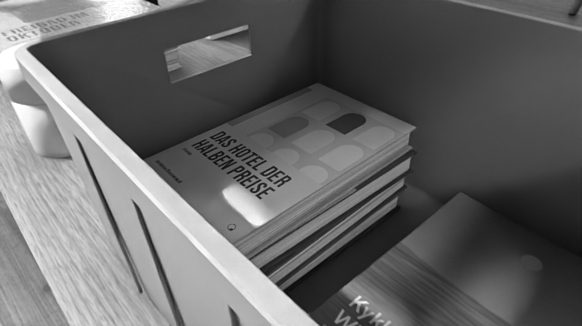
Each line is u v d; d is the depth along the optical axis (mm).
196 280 177
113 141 174
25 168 494
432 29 351
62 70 290
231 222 273
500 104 334
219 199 292
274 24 403
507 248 304
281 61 431
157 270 229
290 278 339
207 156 334
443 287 279
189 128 387
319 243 338
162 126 366
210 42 1423
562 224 336
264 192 297
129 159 164
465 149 376
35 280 630
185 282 197
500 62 320
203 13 346
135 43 317
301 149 339
